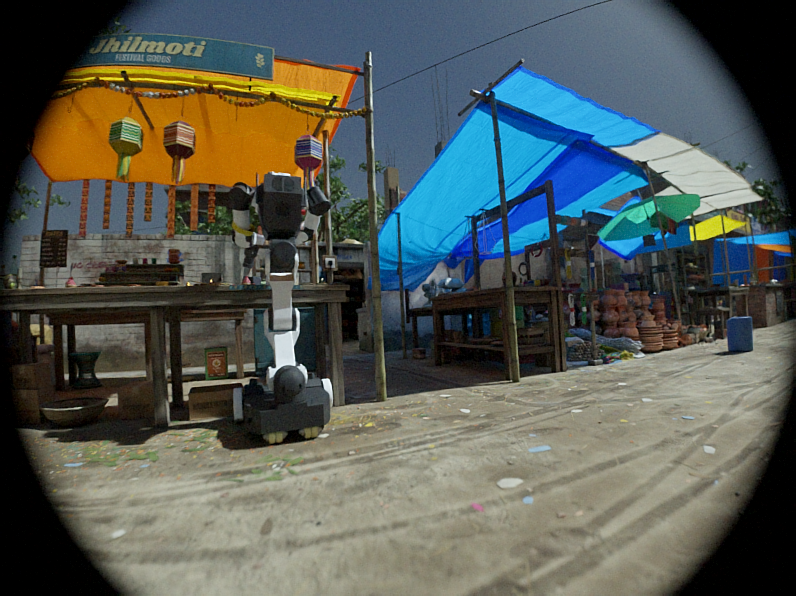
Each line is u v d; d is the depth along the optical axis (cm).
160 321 194.5
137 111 238.9
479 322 436.7
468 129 345.8
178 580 67.9
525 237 650.9
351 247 941.0
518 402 221.2
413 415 204.2
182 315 350.5
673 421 156.4
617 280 1066.1
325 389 217.0
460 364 410.0
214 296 205.3
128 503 101.3
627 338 376.5
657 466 112.8
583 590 62.1
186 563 74.5
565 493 103.3
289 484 120.7
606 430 155.9
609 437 146.8
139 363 461.7
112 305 182.0
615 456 126.2
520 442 151.5
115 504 99.6
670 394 206.4
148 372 335.7
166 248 485.7
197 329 497.1
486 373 338.4
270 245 189.2
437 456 141.7
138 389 210.9
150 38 193.7
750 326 331.6
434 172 411.1
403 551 81.4
